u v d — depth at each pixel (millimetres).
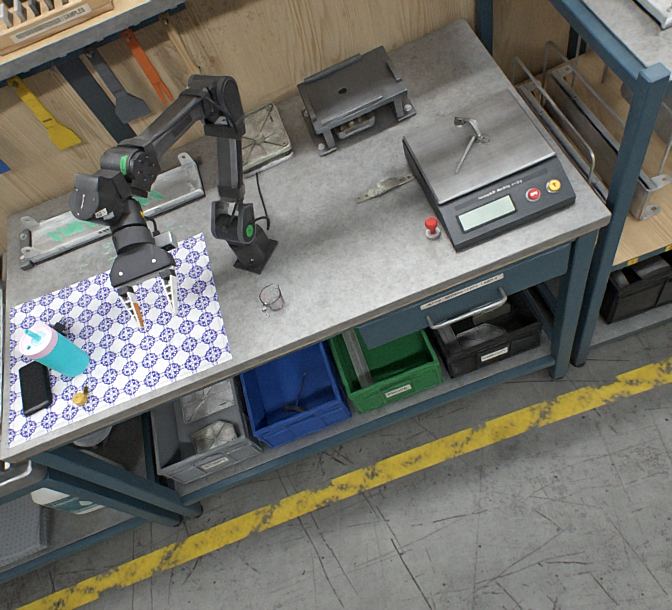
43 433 1316
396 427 2037
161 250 963
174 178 1604
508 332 1906
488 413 1978
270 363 2090
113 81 1434
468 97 1472
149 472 2038
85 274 1530
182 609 1940
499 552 1773
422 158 1313
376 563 1846
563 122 1703
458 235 1238
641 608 1630
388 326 1368
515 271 1326
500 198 1233
